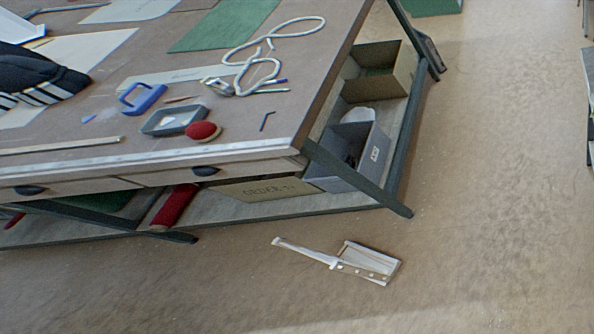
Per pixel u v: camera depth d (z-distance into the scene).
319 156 1.125
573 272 1.553
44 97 1.073
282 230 1.748
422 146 2.060
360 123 1.600
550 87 2.341
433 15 2.975
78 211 1.319
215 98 1.078
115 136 0.981
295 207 1.523
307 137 1.081
